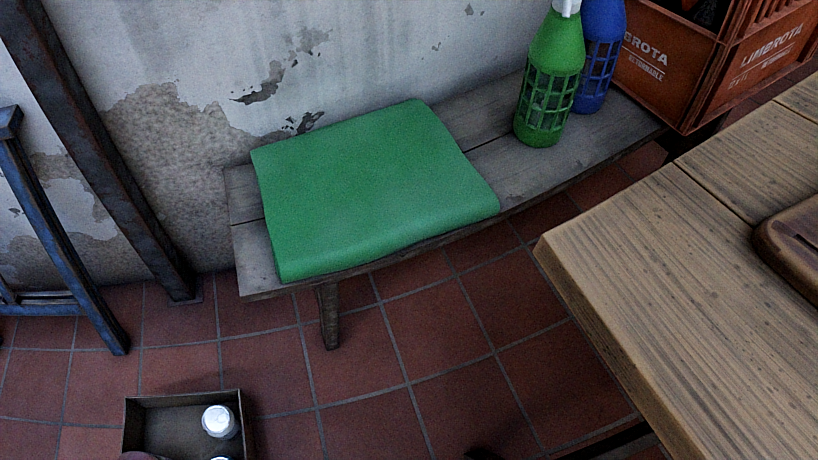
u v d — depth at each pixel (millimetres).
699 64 317
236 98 695
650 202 163
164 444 576
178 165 770
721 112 323
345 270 478
